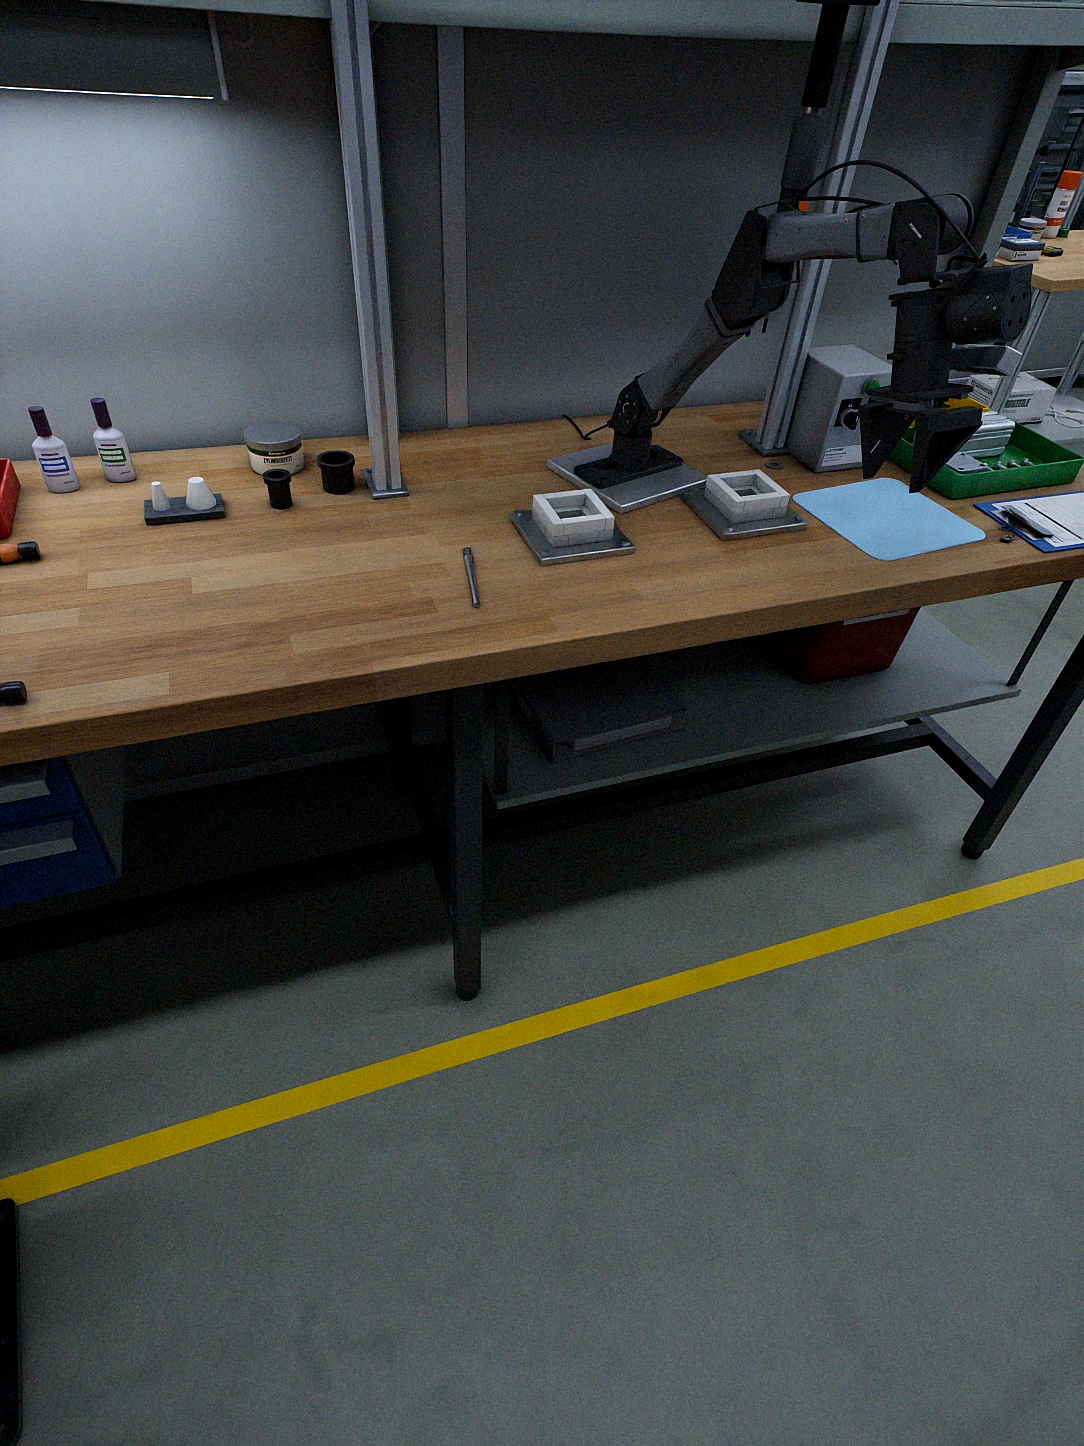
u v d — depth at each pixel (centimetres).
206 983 165.9
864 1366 125.8
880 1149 148.8
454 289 143.2
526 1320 127.5
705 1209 140.0
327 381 146.2
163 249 126.9
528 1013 164.4
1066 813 213.5
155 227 124.9
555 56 127.8
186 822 196.5
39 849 108.0
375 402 126.3
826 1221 139.8
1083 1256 138.5
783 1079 157.2
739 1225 138.5
